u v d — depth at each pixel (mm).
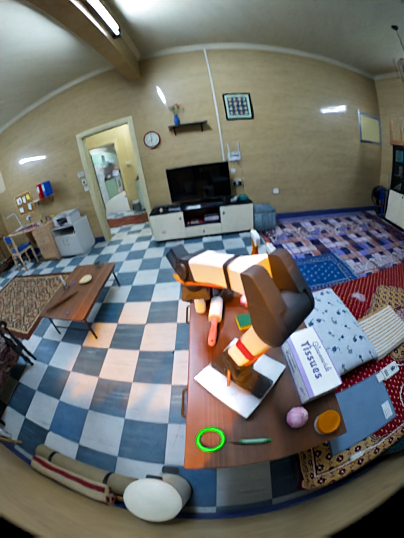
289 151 2633
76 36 1020
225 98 2320
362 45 732
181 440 709
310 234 2536
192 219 3124
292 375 420
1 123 2154
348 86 1782
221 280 336
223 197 2875
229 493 334
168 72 2150
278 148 2634
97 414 868
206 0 799
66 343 1471
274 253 263
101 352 1384
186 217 3208
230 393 421
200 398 435
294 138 2514
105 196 7130
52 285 2427
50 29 702
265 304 218
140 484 305
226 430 329
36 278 2681
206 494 350
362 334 596
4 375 822
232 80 2163
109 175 8377
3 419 583
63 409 859
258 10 873
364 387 416
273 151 2668
